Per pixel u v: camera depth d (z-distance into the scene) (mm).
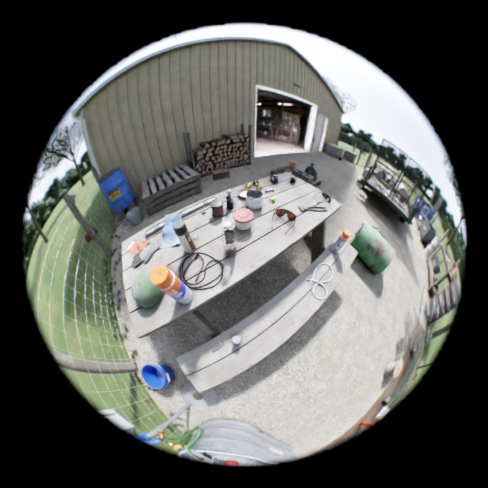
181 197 2287
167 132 1967
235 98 2056
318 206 986
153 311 519
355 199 2553
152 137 1841
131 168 1999
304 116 5834
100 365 302
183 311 536
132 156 1834
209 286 616
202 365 592
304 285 925
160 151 2190
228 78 1481
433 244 1106
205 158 2597
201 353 643
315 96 2651
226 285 621
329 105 3200
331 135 4939
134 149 1758
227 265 686
